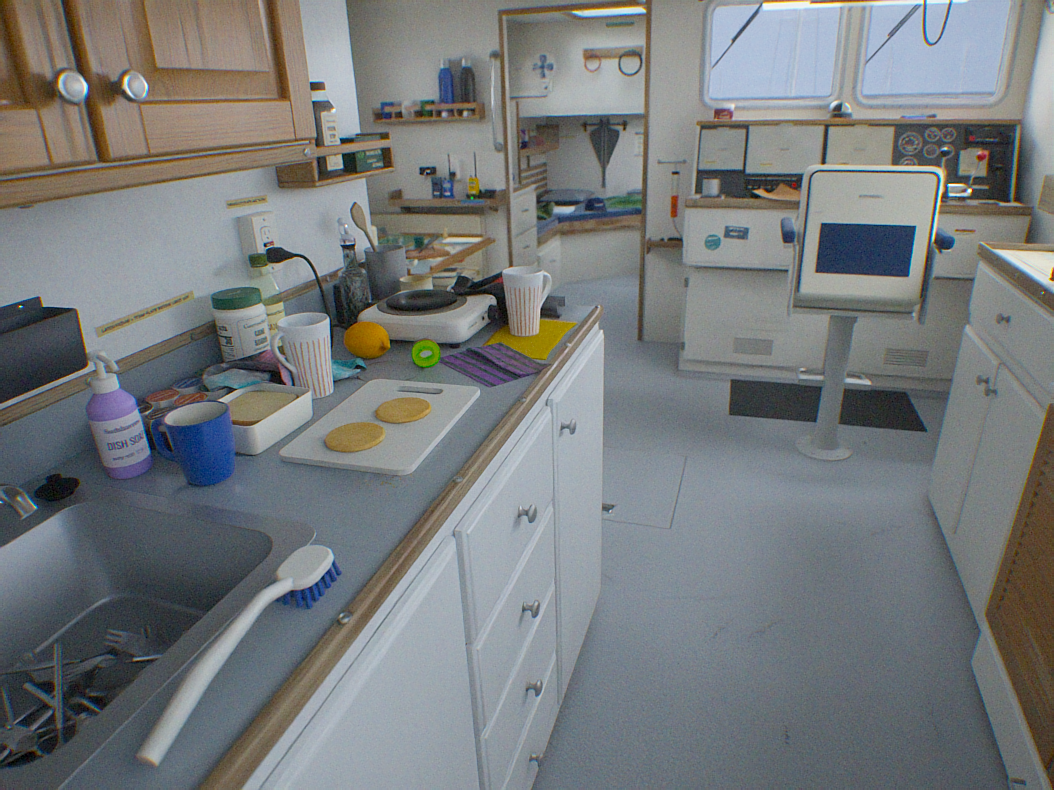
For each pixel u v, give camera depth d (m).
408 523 0.806
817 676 1.716
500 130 3.966
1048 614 1.317
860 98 3.334
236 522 0.814
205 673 0.547
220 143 0.804
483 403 1.126
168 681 0.583
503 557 1.048
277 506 0.850
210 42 0.772
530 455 1.135
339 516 0.825
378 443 0.977
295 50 0.915
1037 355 1.599
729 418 3.143
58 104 0.606
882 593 1.995
